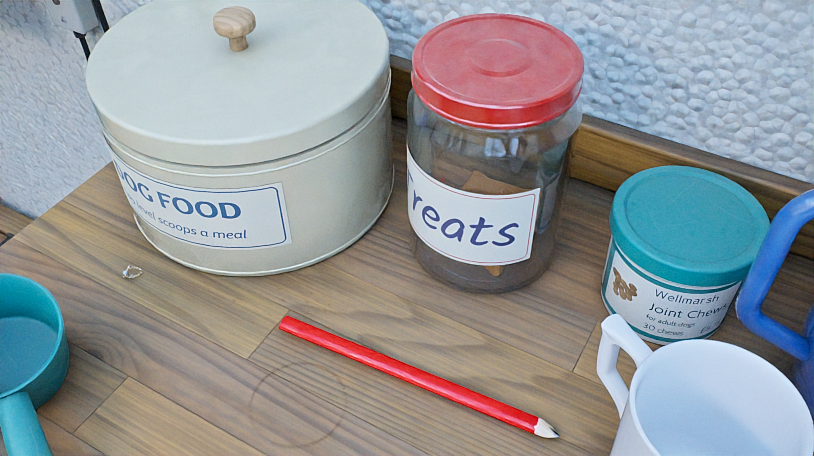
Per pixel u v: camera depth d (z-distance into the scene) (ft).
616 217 1.394
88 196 1.814
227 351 1.492
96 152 3.124
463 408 1.395
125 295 1.597
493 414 1.366
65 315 1.561
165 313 1.561
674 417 1.271
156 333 1.526
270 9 1.683
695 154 1.638
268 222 1.514
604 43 1.625
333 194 1.546
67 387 1.439
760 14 1.422
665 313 1.412
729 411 1.206
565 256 1.657
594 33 1.622
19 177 3.696
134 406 1.408
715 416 1.233
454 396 1.391
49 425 1.383
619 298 1.476
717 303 1.392
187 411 1.399
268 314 1.556
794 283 1.594
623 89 1.673
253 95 1.456
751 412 1.168
